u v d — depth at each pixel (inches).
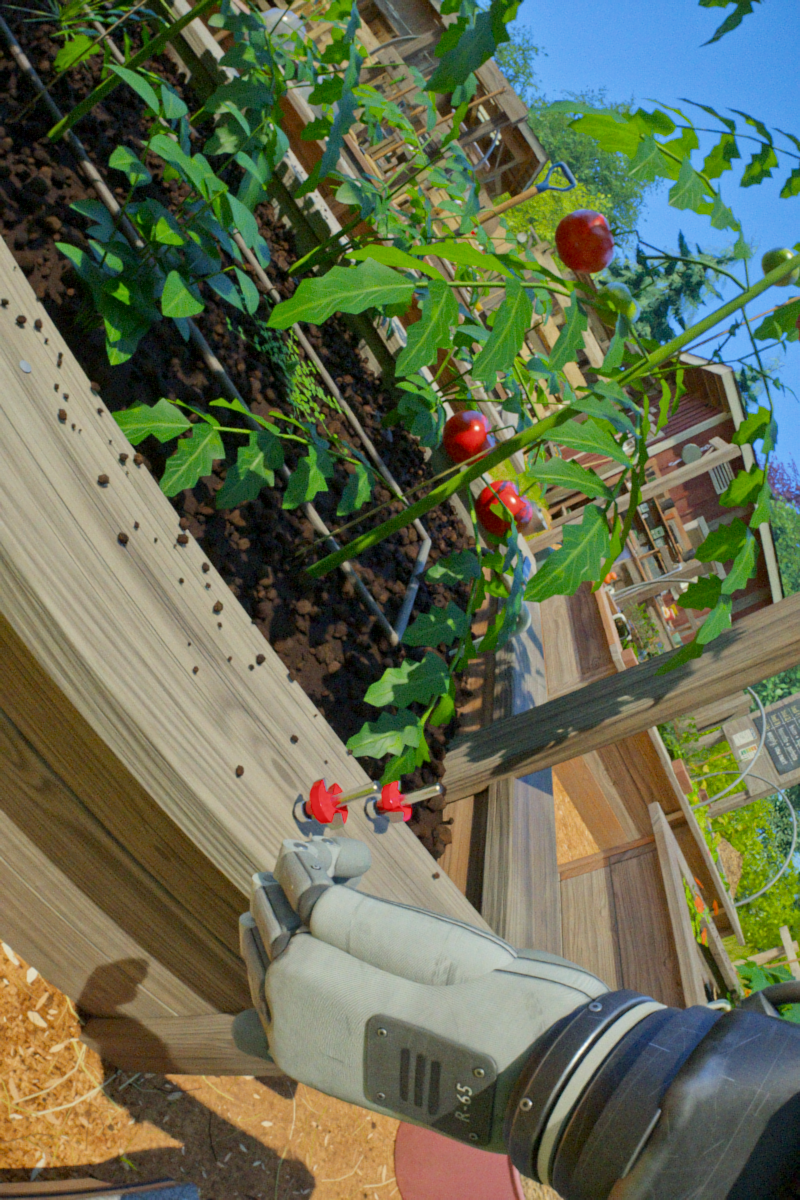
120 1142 24.47
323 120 27.17
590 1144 4.16
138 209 17.75
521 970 6.11
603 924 71.81
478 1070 5.44
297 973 6.81
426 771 30.64
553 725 30.77
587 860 82.29
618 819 134.81
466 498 60.70
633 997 5.63
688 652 24.84
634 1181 3.75
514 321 16.01
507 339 15.85
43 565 11.28
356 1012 6.36
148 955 22.93
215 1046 22.93
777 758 194.90
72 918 22.76
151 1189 19.11
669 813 132.28
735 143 22.10
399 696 21.85
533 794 32.52
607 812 134.18
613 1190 3.78
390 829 18.56
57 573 11.54
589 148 1011.18
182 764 12.51
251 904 8.96
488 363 15.70
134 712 12.01
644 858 77.10
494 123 153.75
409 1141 40.57
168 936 21.88
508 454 24.63
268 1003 7.15
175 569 14.96
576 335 17.05
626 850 80.00
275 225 48.63
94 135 27.01
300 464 21.00
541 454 46.31
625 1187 3.75
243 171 47.54
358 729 27.40
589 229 22.06
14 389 12.12
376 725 22.13
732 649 27.69
